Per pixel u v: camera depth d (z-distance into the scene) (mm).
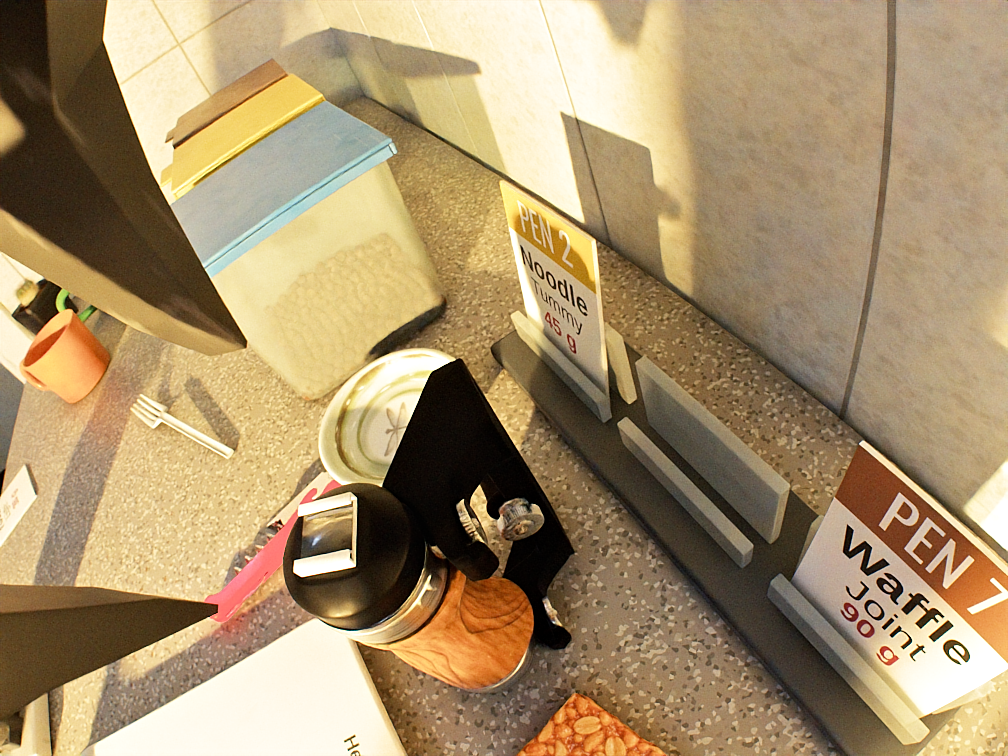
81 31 53
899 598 136
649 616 226
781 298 255
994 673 105
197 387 444
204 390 437
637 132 279
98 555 354
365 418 342
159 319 91
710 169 245
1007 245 126
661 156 274
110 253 76
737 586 210
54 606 51
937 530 115
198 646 280
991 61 100
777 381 278
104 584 334
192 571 318
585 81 289
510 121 413
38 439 499
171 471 387
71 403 517
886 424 228
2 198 64
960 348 165
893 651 146
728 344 303
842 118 160
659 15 205
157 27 606
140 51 612
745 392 280
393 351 389
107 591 70
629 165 307
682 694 199
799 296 241
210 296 91
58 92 53
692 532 232
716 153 234
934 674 129
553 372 315
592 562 251
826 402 266
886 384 215
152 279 81
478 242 439
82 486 416
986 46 99
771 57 171
